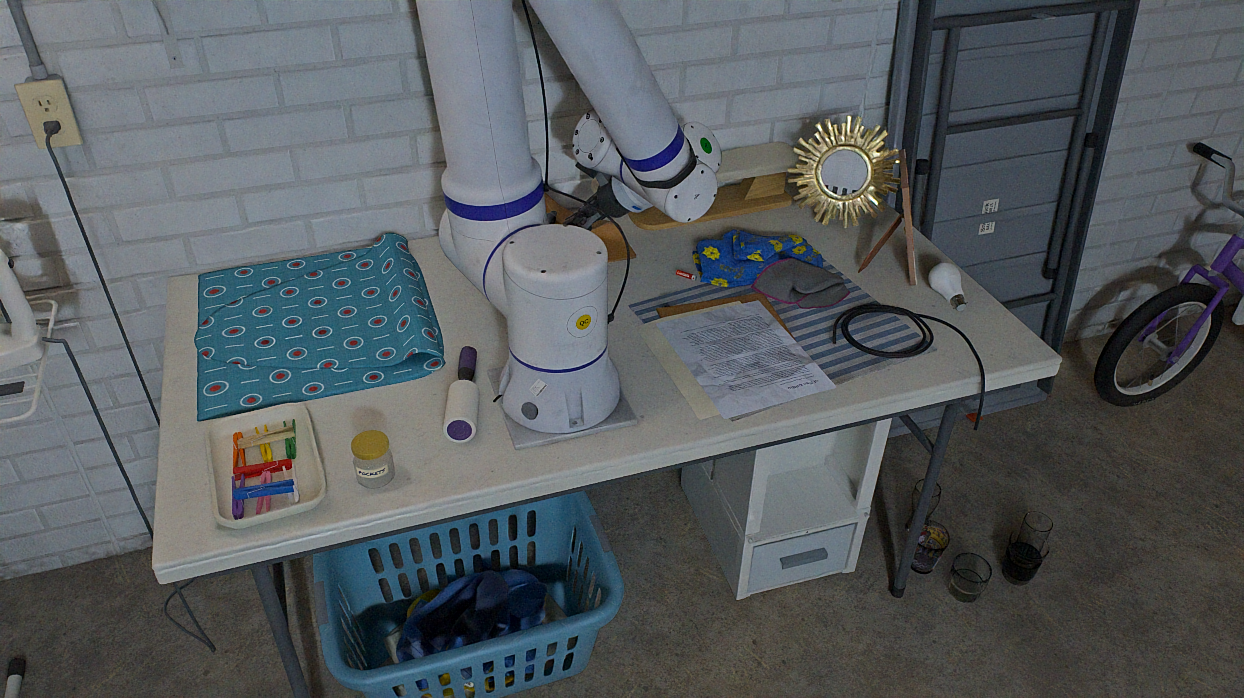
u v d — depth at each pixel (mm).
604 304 1456
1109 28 2242
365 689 1728
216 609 2150
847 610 2177
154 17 1621
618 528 2360
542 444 1514
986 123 2207
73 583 2200
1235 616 2183
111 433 2064
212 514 1389
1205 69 2500
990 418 2709
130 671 2022
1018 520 2404
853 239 2034
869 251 1996
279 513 1359
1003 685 2031
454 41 1300
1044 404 2762
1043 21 2173
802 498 2170
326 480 1447
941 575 2262
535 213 1503
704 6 1937
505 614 1985
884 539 2347
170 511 1392
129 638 2086
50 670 2020
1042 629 2146
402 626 2115
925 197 2297
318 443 1511
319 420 1553
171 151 1760
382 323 1744
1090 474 2538
